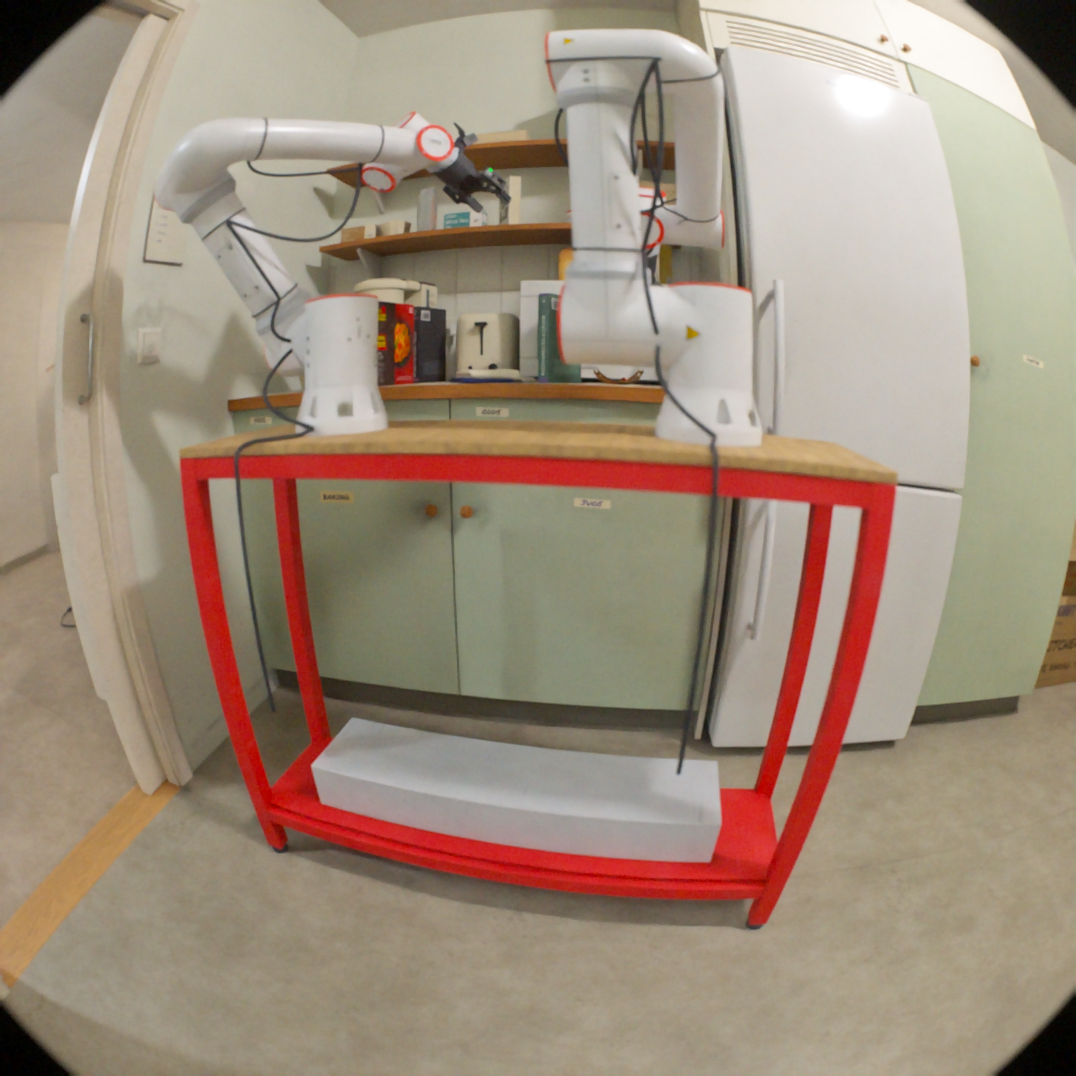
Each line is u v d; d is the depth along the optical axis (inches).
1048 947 18.54
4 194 56.65
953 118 32.91
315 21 45.81
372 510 56.66
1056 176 43.17
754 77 35.31
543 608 56.92
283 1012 24.96
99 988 19.90
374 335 33.00
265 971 28.23
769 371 44.42
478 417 52.54
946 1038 16.43
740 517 50.93
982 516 46.87
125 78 23.74
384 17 52.97
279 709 63.12
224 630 35.28
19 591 90.73
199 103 34.65
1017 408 42.63
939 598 47.11
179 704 48.36
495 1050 24.59
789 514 47.59
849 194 37.81
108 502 38.30
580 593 55.93
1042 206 33.12
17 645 67.58
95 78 37.74
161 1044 17.82
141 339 39.05
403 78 61.02
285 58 44.40
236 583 59.31
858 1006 23.43
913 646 48.93
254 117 44.52
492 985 30.25
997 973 19.75
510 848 37.23
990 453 44.85
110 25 24.91
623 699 58.55
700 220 33.59
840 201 38.26
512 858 36.24
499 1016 27.53
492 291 69.97
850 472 24.18
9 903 22.24
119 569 39.99
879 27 30.12
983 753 48.15
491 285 69.74
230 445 30.31
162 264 39.43
